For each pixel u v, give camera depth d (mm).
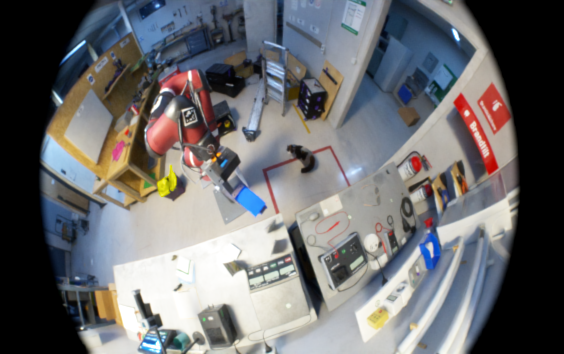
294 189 1865
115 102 1030
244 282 689
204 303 616
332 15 1208
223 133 2082
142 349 235
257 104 2357
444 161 644
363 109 2580
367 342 280
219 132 2103
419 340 125
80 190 840
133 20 1324
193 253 726
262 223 820
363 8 775
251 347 512
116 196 1665
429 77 1701
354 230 809
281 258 713
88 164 578
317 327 537
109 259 1169
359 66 1273
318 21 1498
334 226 808
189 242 1546
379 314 300
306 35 1913
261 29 2935
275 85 1969
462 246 213
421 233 691
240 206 1748
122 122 1074
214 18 2973
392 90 3007
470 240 188
